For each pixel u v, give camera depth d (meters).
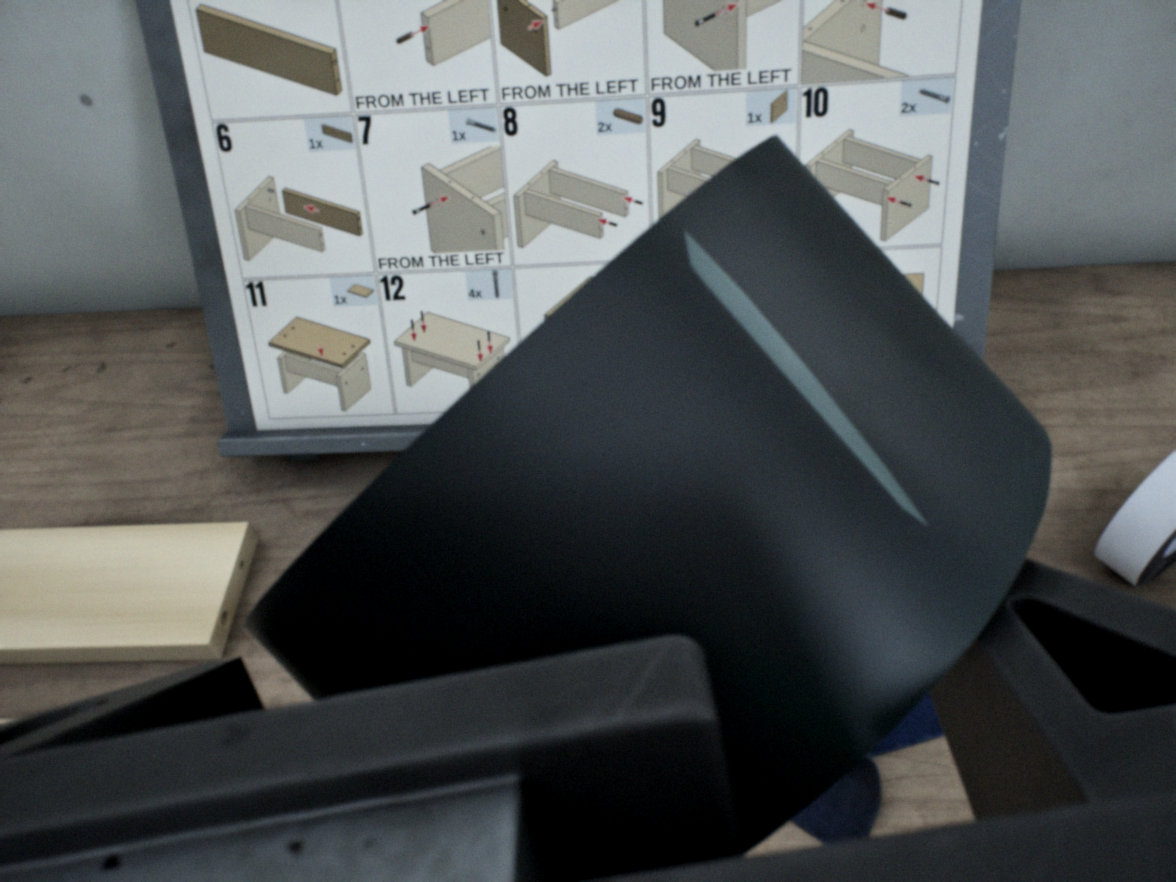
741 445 0.086
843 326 0.095
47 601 0.520
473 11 0.486
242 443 0.565
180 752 0.058
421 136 0.510
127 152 0.614
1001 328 0.628
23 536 0.553
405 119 0.507
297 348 0.558
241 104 0.510
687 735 0.053
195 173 0.525
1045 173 0.609
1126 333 0.615
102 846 0.056
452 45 0.493
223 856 0.053
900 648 0.086
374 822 0.053
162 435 0.624
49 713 0.097
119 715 0.089
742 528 0.086
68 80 0.577
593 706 0.054
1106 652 0.089
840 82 0.488
